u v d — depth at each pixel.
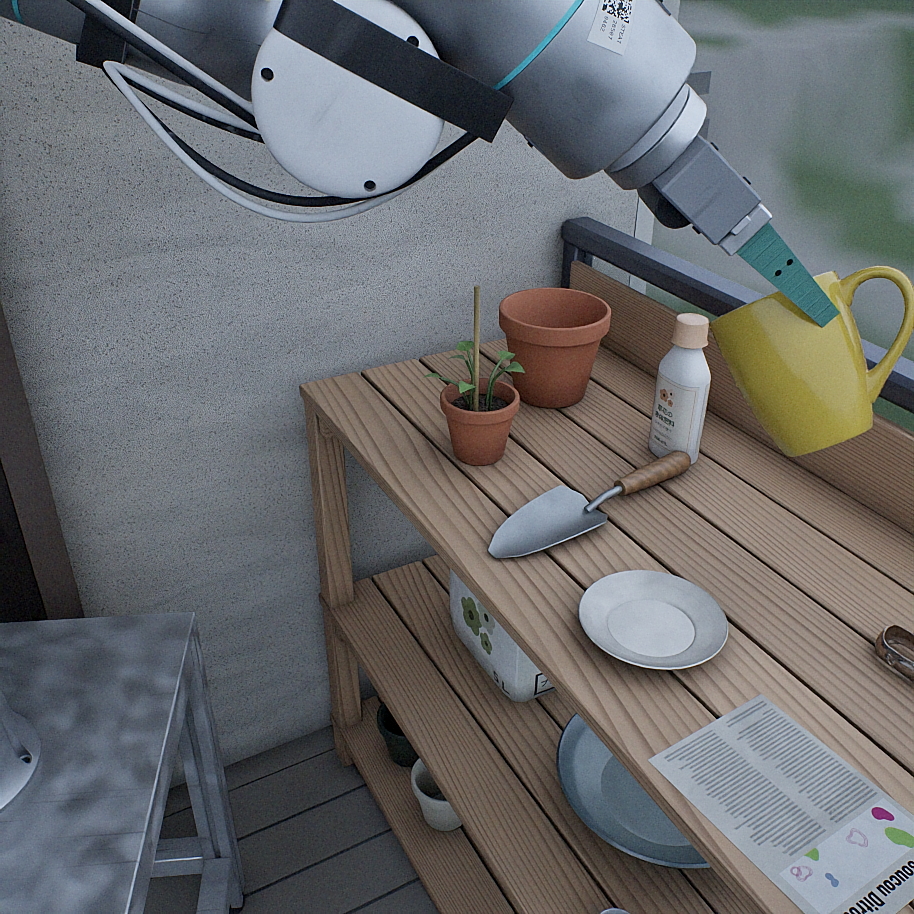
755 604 0.852
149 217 1.094
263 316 1.224
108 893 0.782
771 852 0.629
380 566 1.535
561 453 1.081
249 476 1.329
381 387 1.224
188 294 1.160
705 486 1.023
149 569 1.319
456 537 0.938
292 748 1.607
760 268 0.547
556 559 0.910
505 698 1.233
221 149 1.098
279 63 0.451
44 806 0.857
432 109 0.469
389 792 1.414
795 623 0.829
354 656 1.322
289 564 1.439
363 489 1.442
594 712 0.737
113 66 0.545
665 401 1.035
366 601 1.401
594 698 0.750
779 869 0.618
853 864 0.622
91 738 0.926
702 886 1.000
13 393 1.058
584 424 1.142
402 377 1.250
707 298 1.150
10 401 1.060
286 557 1.430
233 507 1.340
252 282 1.195
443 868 1.304
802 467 1.058
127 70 0.547
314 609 1.507
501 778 1.121
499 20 0.448
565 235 1.386
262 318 1.225
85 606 1.295
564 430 1.128
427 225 1.282
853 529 0.954
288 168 0.480
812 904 0.597
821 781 0.680
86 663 1.017
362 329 1.308
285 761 1.583
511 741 1.170
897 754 0.703
